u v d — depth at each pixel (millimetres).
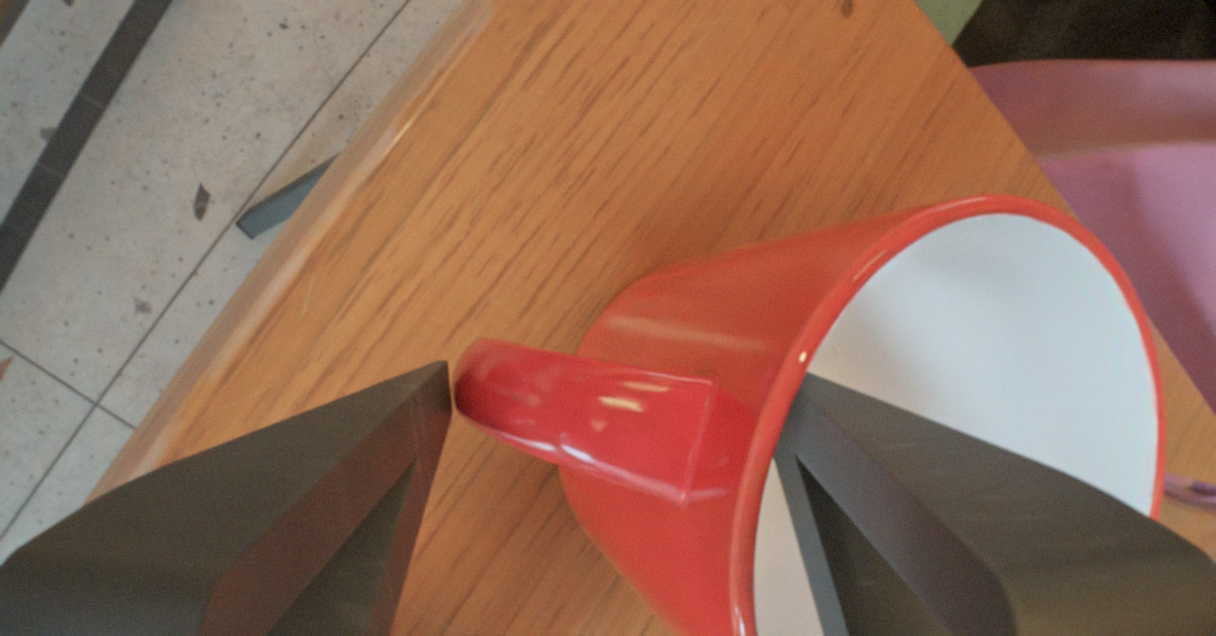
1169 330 441
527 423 132
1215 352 426
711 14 212
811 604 201
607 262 205
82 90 680
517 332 197
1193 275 416
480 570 197
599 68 201
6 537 790
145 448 171
